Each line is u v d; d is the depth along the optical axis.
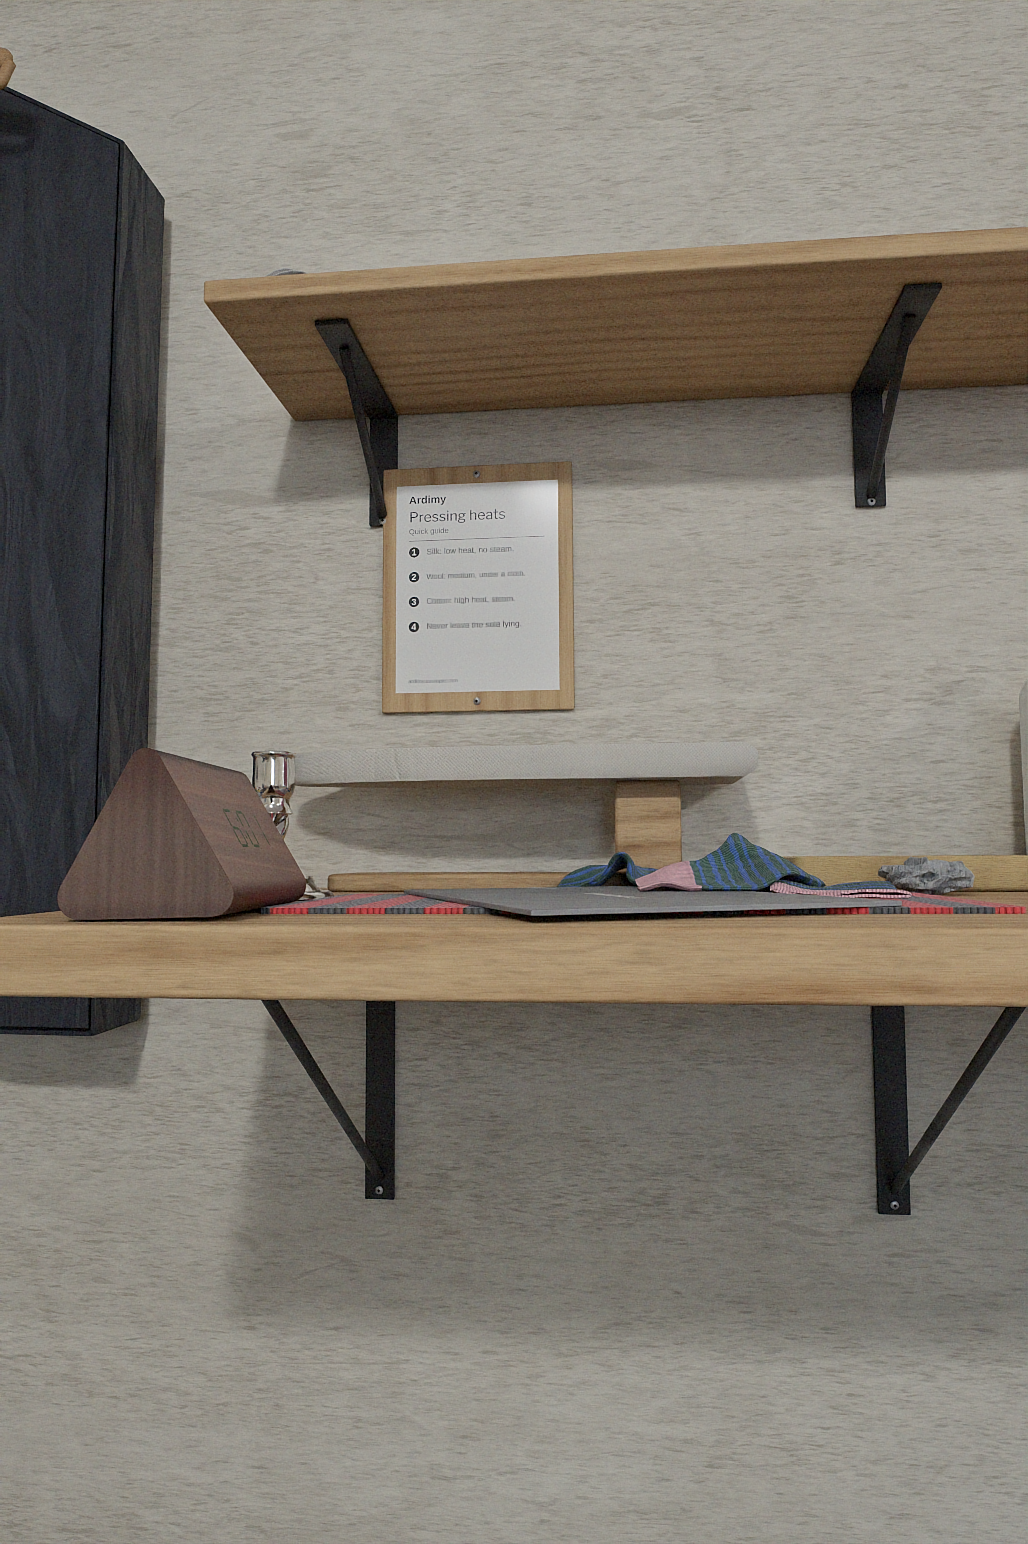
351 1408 0.991
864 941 0.446
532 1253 0.984
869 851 0.980
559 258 0.810
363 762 0.914
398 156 1.090
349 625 1.054
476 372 0.968
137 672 1.018
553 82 1.078
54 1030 0.935
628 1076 0.988
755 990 0.449
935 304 0.849
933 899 0.629
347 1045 1.019
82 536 0.961
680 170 1.055
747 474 1.022
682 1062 0.983
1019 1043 0.951
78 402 0.973
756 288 0.825
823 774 0.990
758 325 0.883
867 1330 0.946
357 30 1.107
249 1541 0.991
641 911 0.499
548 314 0.864
